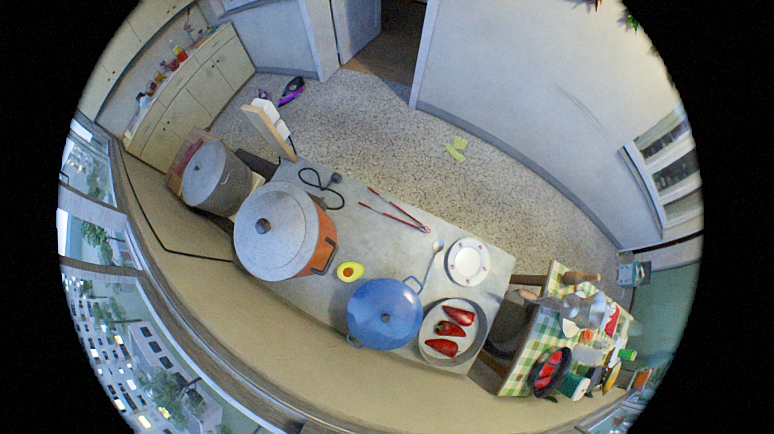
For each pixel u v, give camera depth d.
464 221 1.374
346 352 0.542
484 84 1.024
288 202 0.454
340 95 1.602
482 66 0.904
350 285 0.683
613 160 0.724
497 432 0.247
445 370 0.655
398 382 0.465
